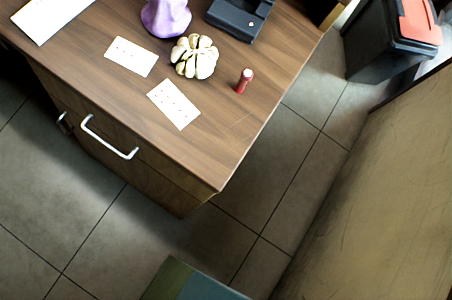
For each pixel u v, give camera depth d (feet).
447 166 2.981
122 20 2.173
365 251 3.407
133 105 2.051
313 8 2.502
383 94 6.134
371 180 4.301
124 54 2.116
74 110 2.585
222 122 2.136
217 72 2.212
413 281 2.489
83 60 2.056
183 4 1.999
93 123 2.559
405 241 2.906
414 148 3.764
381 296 2.725
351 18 5.822
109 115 2.028
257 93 2.231
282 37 2.378
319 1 2.532
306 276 4.252
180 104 2.108
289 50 2.363
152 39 2.181
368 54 5.258
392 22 4.654
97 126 2.563
